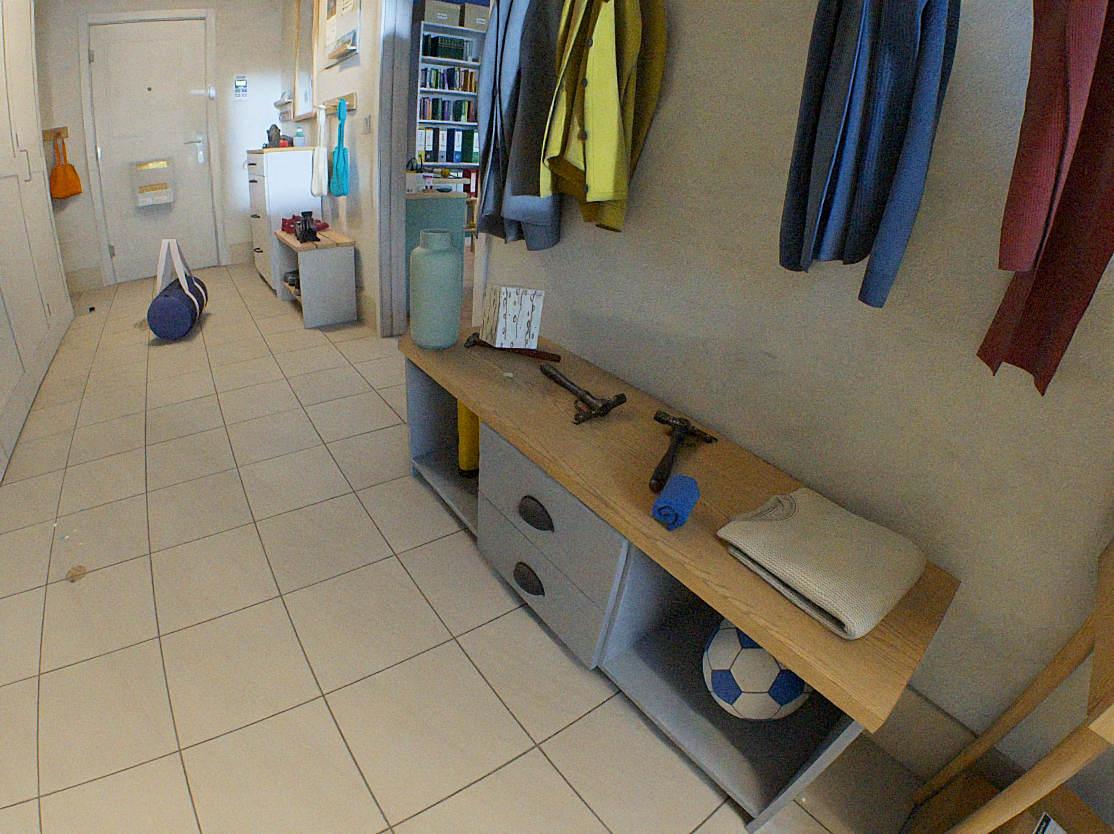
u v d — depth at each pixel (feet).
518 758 2.774
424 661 3.329
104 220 10.193
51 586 3.241
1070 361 1.671
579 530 2.907
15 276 5.493
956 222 1.957
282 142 9.194
